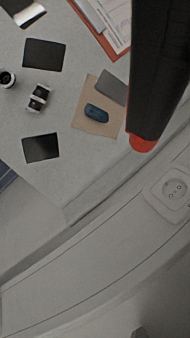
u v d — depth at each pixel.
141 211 0.217
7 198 0.699
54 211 0.428
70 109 0.289
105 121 0.309
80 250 0.225
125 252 0.186
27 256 0.357
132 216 0.220
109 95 0.301
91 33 0.233
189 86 0.381
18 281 0.238
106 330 0.160
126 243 0.195
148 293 0.175
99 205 0.353
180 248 0.151
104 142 0.353
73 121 0.300
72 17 0.207
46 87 0.228
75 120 0.301
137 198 0.237
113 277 0.169
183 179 0.199
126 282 0.156
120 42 0.256
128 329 0.149
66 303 0.170
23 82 0.232
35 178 0.324
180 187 0.203
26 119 0.264
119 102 0.317
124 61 0.282
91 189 0.379
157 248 0.167
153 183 0.224
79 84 0.273
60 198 0.374
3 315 0.192
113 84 0.293
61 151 0.322
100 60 0.265
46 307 0.176
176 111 0.397
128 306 0.174
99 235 0.228
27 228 0.442
